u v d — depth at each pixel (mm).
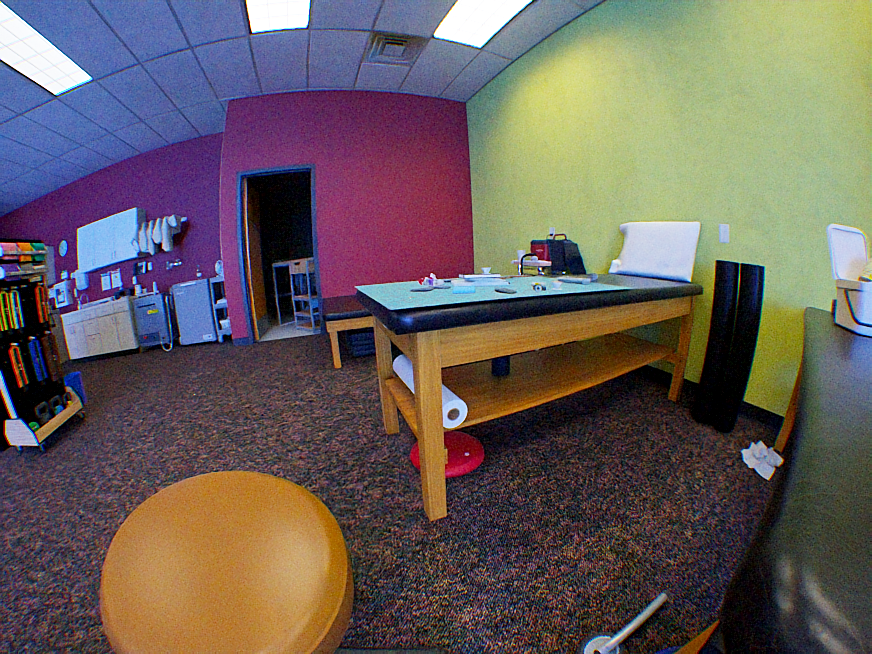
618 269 1862
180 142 2973
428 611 578
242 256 3082
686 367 1590
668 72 1110
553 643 430
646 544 664
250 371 2415
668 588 470
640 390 1746
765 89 558
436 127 3605
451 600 613
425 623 539
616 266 1906
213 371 2399
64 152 1321
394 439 1456
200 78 1780
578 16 1493
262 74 2192
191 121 2563
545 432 1434
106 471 811
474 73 2825
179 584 166
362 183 3449
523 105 2619
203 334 3361
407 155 3566
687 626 319
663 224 1542
